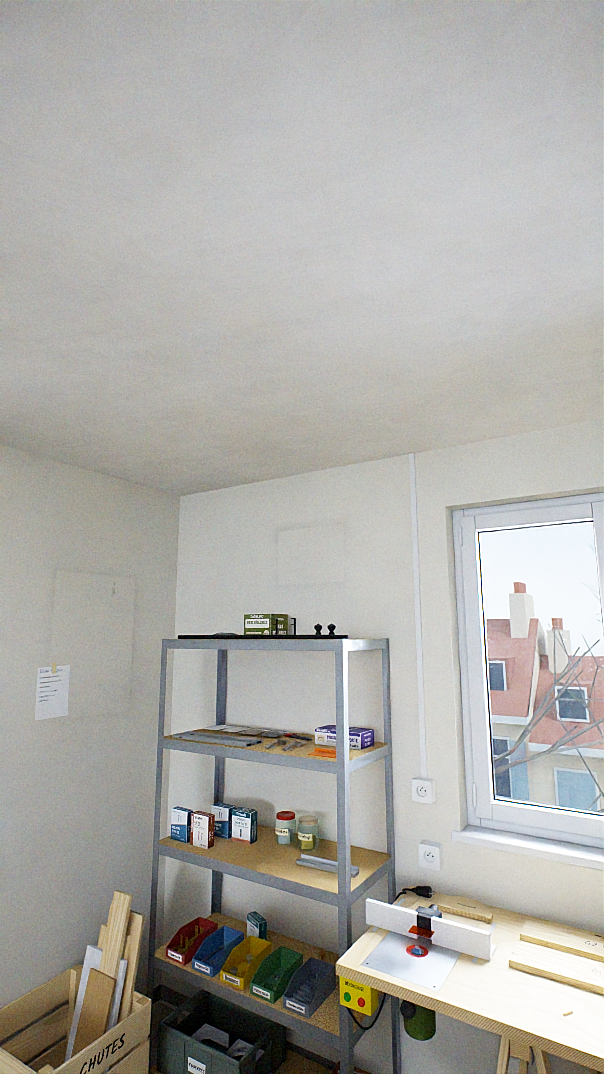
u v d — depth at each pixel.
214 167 0.905
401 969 1.546
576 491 1.997
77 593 2.443
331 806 2.294
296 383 1.683
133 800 2.592
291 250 1.101
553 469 2.023
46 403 1.823
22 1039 2.035
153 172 0.914
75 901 2.296
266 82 0.766
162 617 2.855
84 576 2.482
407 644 2.222
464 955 1.612
